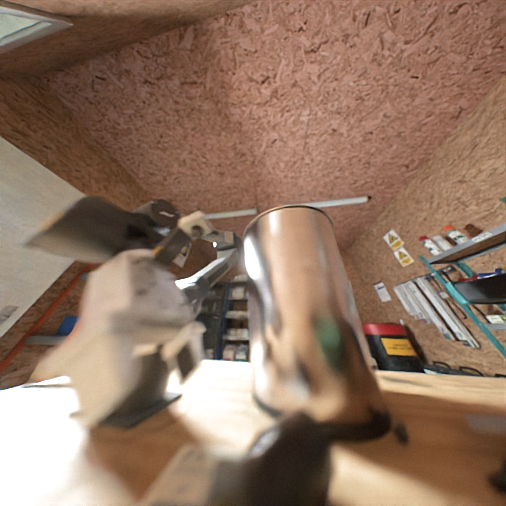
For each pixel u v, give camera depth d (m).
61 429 0.123
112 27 0.643
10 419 0.134
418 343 1.675
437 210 1.397
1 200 0.777
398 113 1.143
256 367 0.183
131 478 0.084
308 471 0.064
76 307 1.121
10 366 0.828
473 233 1.162
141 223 0.187
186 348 0.120
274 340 0.171
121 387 0.062
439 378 0.284
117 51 0.911
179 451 0.101
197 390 0.205
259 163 1.509
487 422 0.116
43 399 0.171
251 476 0.053
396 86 1.017
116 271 0.118
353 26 0.820
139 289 0.110
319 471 0.067
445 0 0.751
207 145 1.370
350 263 2.924
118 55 0.924
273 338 0.173
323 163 1.496
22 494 0.075
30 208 0.869
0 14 0.480
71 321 0.967
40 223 0.901
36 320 0.929
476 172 1.122
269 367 0.164
